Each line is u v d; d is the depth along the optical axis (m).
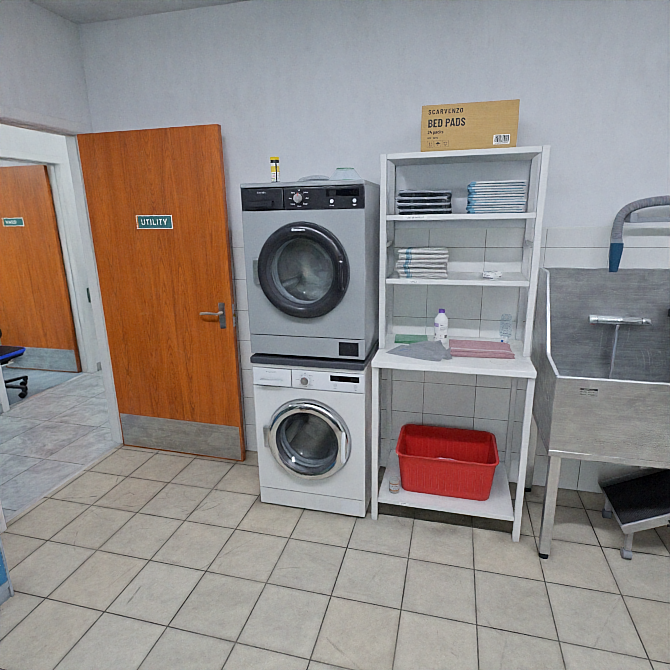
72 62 2.714
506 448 2.695
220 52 2.568
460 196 2.442
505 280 2.181
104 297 3.006
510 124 2.029
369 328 2.311
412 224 2.541
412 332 2.696
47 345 4.847
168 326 2.929
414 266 2.283
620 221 2.176
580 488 2.679
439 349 2.371
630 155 2.206
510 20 2.191
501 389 2.648
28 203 4.456
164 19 2.600
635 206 2.146
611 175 2.246
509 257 2.457
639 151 2.193
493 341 2.508
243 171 2.707
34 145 4.075
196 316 2.854
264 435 2.445
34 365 4.957
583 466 2.642
